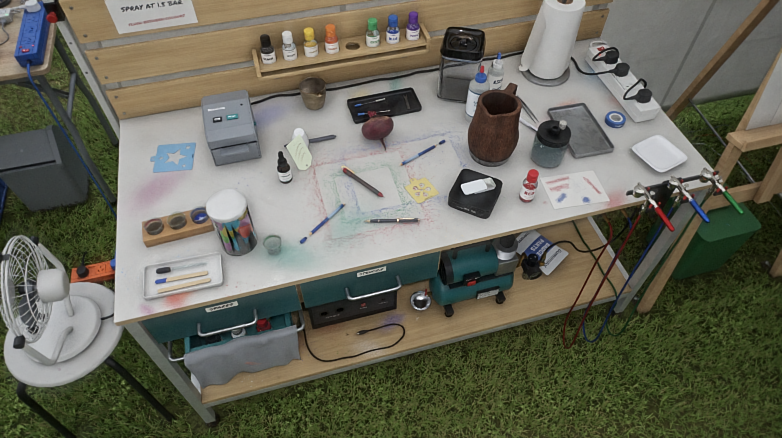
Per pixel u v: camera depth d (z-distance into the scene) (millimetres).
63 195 2257
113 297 1548
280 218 1334
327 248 1281
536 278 1703
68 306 1470
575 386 1849
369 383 1855
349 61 1508
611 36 2098
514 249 1646
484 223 1328
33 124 2622
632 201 1373
